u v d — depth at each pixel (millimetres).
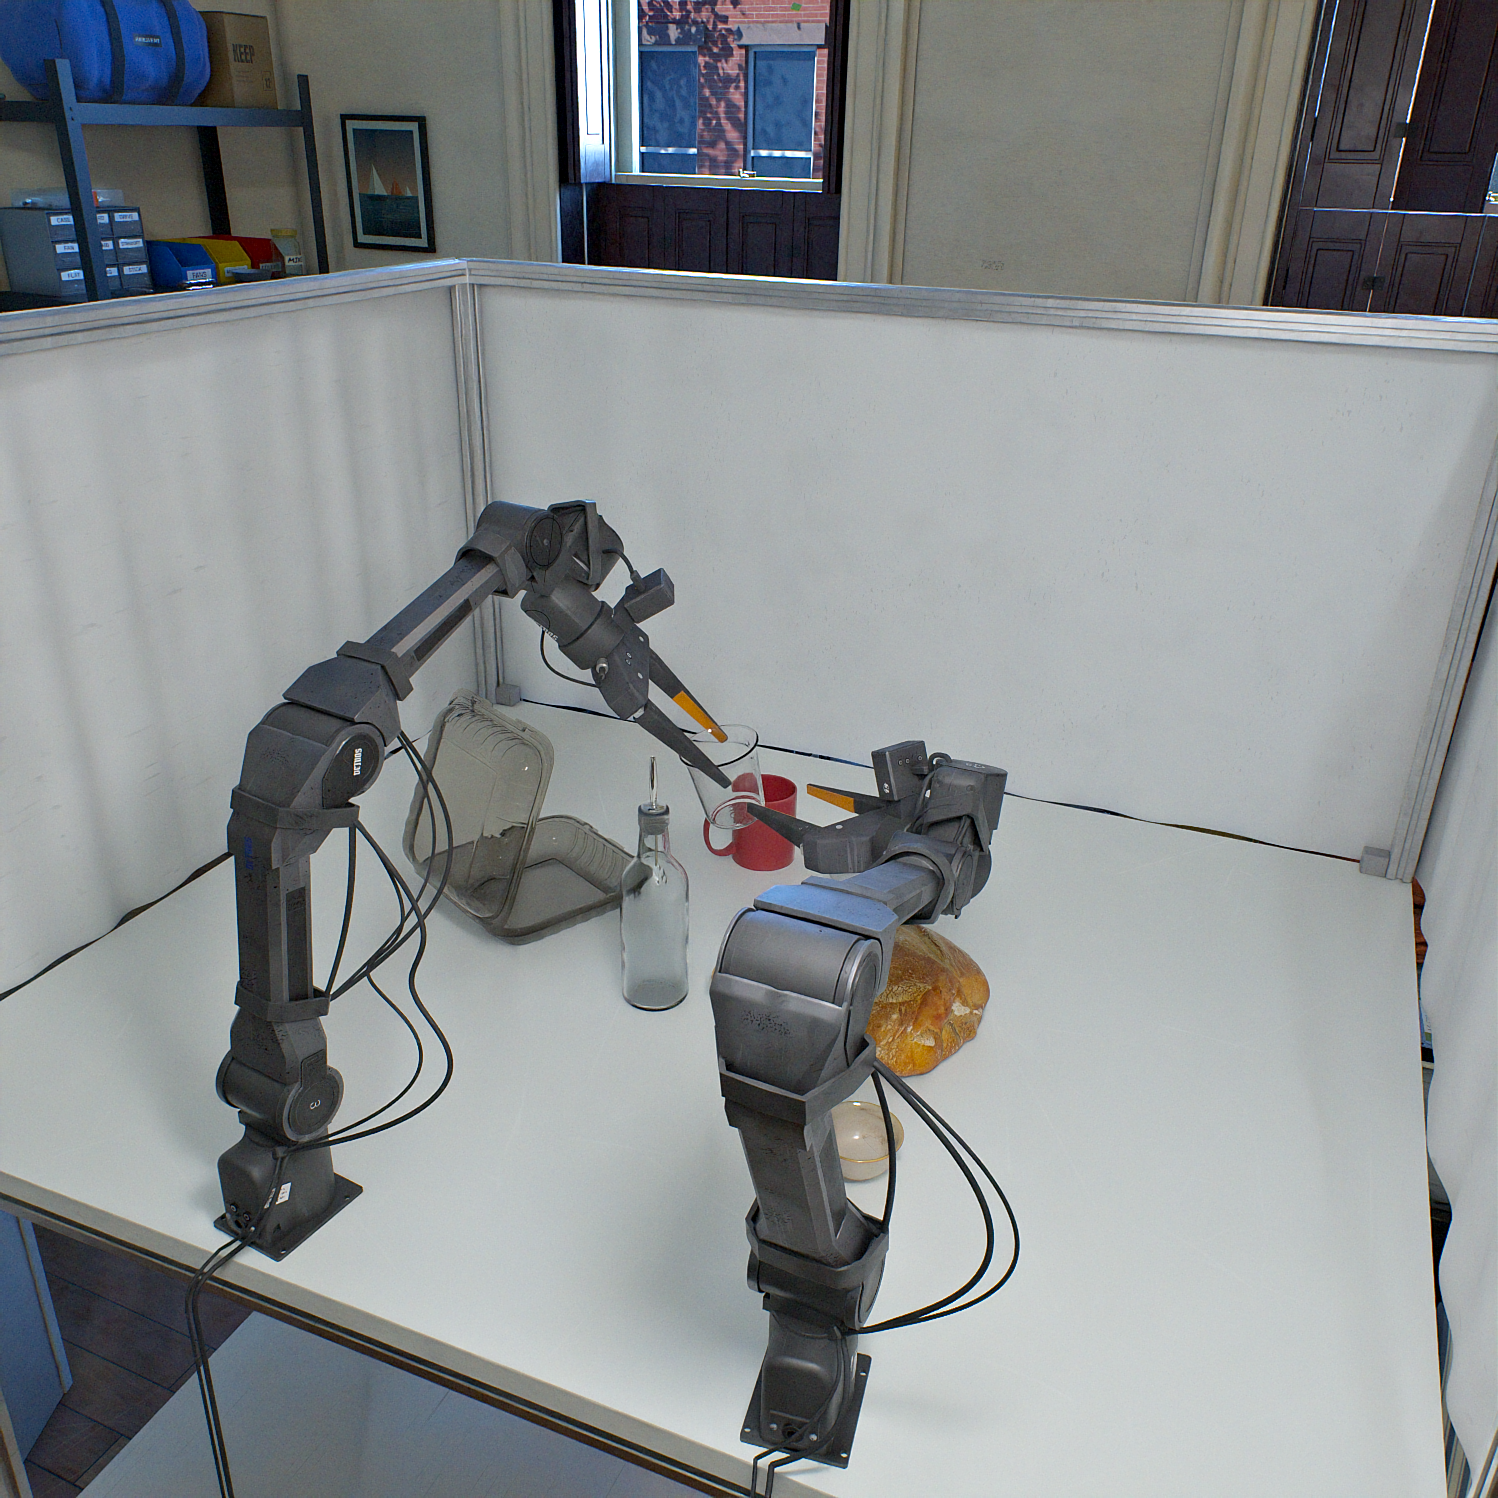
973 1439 965
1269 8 2808
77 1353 2106
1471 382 1497
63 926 1485
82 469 1398
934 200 3243
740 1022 763
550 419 1967
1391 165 3005
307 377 1684
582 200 3745
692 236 3742
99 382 1400
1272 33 2823
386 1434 1722
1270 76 2856
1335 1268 1117
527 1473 1676
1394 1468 953
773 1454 950
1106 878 1689
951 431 1738
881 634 1884
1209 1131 1265
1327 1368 1027
